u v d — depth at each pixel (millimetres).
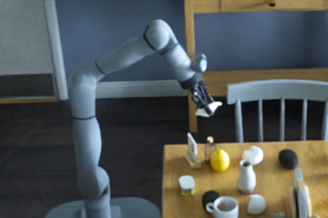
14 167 4011
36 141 4169
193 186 2679
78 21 4178
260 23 4165
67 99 4451
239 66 4322
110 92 4420
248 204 2644
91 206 3013
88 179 2908
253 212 2592
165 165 2821
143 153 4052
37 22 4170
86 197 2963
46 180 3923
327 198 2645
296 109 4279
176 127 4206
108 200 3036
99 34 4222
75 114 2743
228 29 4190
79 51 4285
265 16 4141
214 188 2715
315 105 4299
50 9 4118
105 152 4072
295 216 2497
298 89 3006
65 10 4141
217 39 4227
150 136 4157
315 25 4164
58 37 4225
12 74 4361
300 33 4195
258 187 2707
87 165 2872
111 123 4260
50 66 4328
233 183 2730
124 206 3314
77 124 2770
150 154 4043
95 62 2716
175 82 4380
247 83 2997
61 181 3912
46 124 4280
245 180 2639
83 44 4259
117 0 4103
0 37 4226
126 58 2647
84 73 2722
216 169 2761
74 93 2685
